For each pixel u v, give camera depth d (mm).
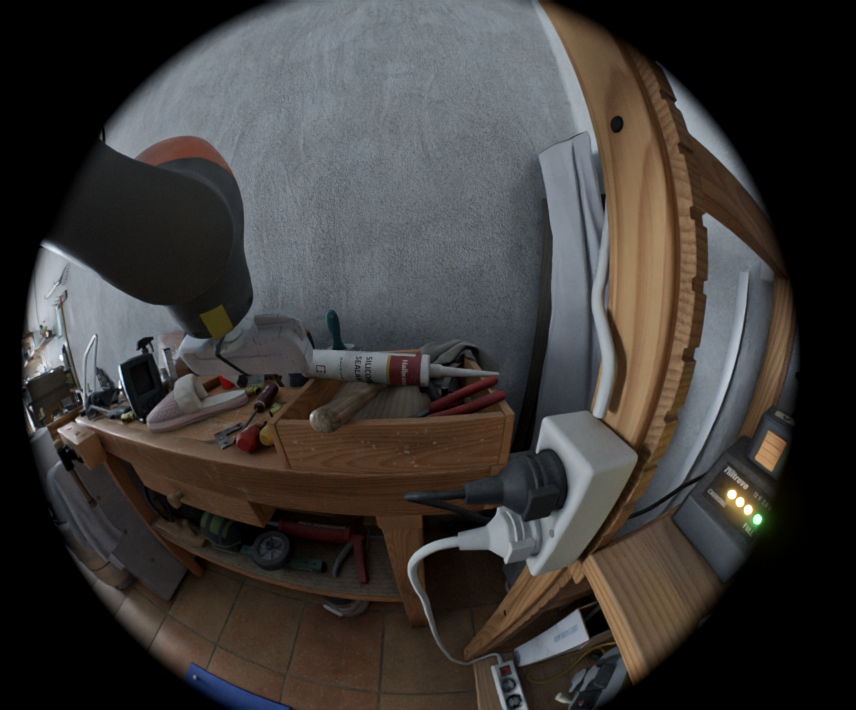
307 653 406
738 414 179
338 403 234
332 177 564
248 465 272
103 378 768
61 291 557
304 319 705
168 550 500
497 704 179
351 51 375
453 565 788
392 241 631
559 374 462
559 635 196
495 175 557
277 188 566
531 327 707
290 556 450
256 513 316
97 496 313
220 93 379
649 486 405
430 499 118
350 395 274
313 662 377
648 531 101
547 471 106
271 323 250
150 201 68
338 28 308
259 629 447
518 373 757
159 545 497
